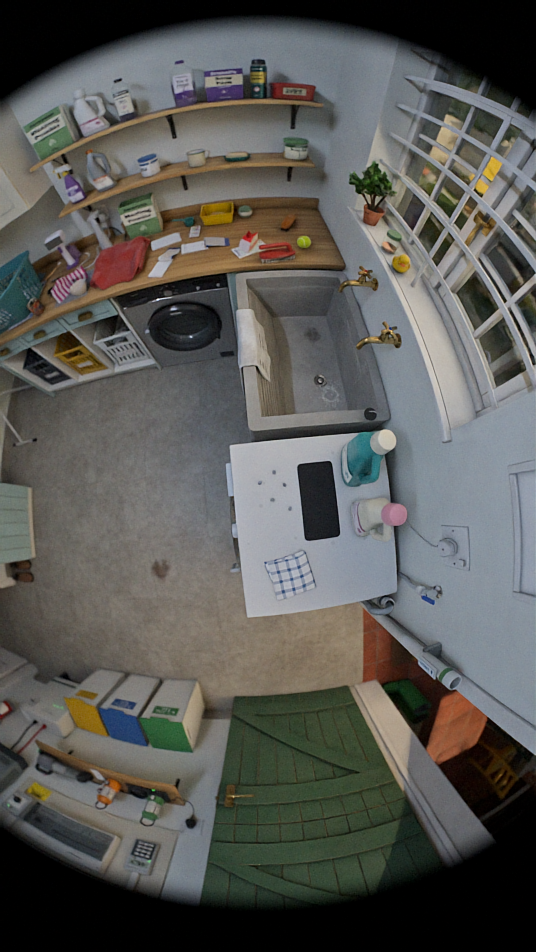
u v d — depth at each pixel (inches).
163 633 61.28
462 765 43.93
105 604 62.35
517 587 12.72
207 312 50.98
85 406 72.01
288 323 50.27
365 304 36.12
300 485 34.26
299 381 48.06
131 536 65.74
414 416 29.19
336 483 34.40
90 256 40.85
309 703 51.35
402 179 17.14
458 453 21.66
